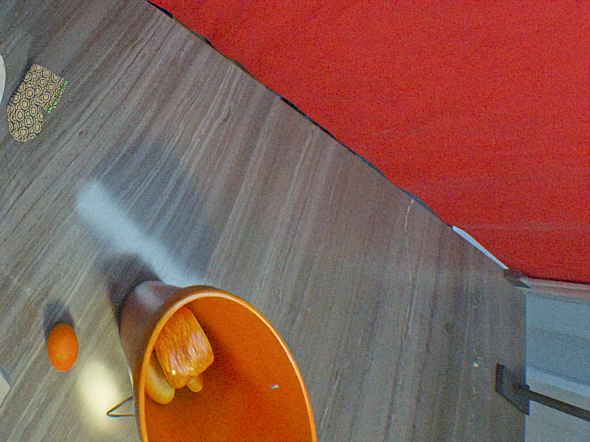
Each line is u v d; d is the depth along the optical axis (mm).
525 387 468
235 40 752
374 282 566
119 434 488
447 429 461
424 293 552
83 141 720
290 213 632
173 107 750
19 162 702
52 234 634
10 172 693
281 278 579
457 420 465
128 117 742
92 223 641
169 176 678
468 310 534
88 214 649
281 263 591
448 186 560
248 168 678
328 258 590
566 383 769
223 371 437
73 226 639
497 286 548
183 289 373
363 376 502
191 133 719
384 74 530
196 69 795
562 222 441
